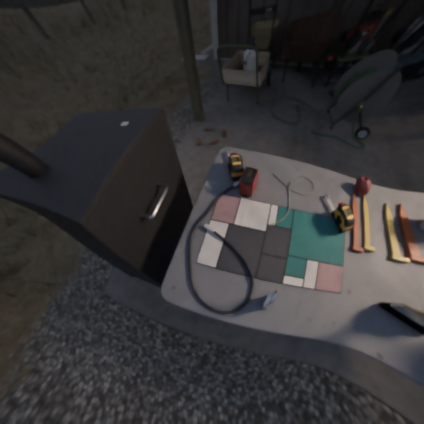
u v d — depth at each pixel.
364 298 0.459
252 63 1.887
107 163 0.436
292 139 1.850
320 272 0.518
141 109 0.551
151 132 0.530
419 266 0.488
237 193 0.674
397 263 0.495
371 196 0.623
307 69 2.845
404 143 1.746
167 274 0.561
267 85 2.426
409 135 1.797
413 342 0.410
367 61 1.600
